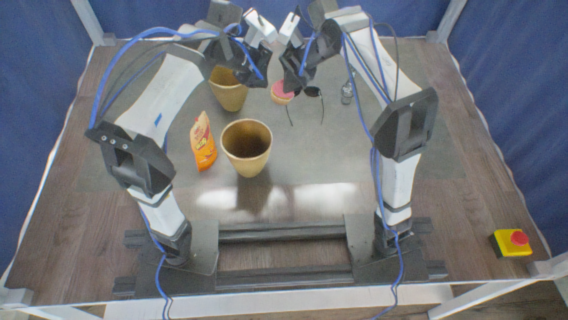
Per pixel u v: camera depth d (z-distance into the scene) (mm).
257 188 1066
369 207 1044
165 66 583
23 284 890
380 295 1463
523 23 1061
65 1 1218
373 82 606
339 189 1075
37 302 868
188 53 588
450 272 945
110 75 1311
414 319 1632
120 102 1237
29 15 1025
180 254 806
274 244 969
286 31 760
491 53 1199
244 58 729
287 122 1215
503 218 1041
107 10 1319
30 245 945
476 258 970
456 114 1266
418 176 1111
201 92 1279
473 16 1296
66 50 1211
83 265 920
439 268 916
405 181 720
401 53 1443
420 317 1638
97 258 931
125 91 1267
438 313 1531
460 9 1360
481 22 1265
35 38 1041
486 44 1233
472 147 1185
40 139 1059
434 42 1488
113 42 1390
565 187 926
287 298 1442
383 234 821
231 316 1609
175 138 1159
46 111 1080
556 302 1703
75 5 1251
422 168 1128
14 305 841
